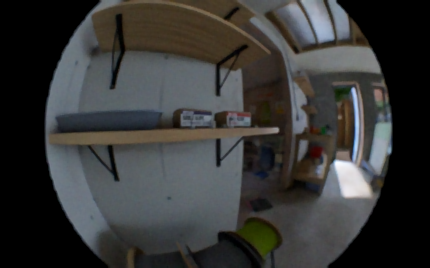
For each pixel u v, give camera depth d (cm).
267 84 325.7
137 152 31.8
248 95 405.8
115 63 22.9
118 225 20.3
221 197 54.8
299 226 53.0
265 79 287.9
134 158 31.0
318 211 58.7
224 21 21.9
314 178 96.9
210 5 30.7
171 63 37.3
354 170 81.2
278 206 94.0
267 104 332.7
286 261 21.3
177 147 41.0
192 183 44.8
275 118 315.2
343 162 139.0
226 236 28.0
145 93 32.8
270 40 97.0
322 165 124.3
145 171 33.3
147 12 11.8
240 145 61.2
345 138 261.9
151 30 20.0
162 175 37.2
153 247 27.9
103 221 14.2
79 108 14.6
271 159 204.0
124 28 13.2
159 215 34.6
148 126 16.7
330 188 84.4
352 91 109.1
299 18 58.3
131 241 21.1
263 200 106.9
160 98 36.4
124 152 28.7
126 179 28.3
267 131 32.8
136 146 31.6
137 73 29.7
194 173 45.4
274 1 44.2
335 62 97.2
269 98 328.5
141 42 23.9
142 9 9.8
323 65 131.6
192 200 44.6
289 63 129.5
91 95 18.3
